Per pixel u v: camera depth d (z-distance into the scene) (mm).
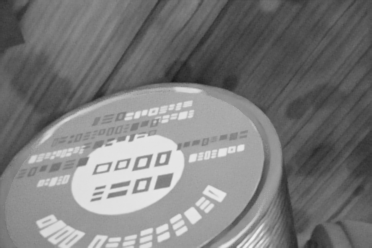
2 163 137
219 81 141
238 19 133
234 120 119
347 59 147
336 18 140
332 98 152
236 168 109
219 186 106
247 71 141
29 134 135
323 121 155
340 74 148
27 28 122
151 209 105
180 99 128
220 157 112
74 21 124
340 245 111
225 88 142
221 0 130
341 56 146
